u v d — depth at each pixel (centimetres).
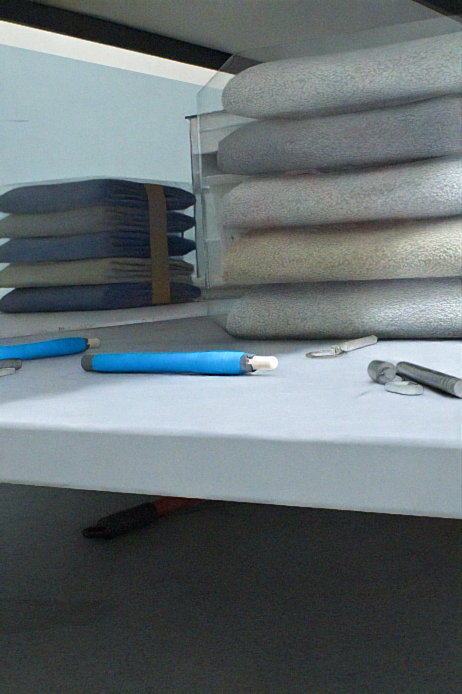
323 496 36.5
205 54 283.0
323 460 36.4
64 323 137.1
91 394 52.3
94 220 181.3
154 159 506.4
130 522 130.2
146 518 132.8
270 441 37.4
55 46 448.8
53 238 189.2
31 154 436.4
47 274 185.3
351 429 37.2
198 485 39.0
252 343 82.9
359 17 258.2
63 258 185.5
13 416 45.3
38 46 440.1
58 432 42.2
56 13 234.2
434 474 34.4
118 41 252.3
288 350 74.1
